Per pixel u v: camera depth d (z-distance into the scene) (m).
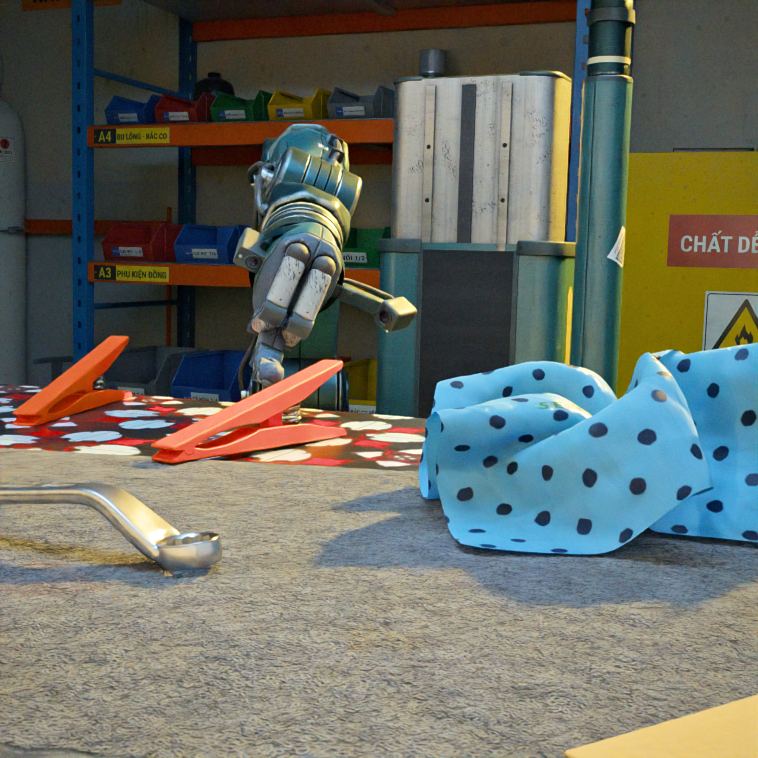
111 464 0.528
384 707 0.249
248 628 0.300
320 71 2.822
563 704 0.254
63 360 3.023
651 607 0.328
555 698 0.257
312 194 0.788
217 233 2.653
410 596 0.332
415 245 1.247
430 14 2.664
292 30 2.798
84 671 0.266
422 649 0.287
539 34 2.612
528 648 0.290
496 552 0.385
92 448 0.593
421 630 0.302
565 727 0.241
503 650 0.288
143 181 3.043
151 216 3.044
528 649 0.289
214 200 2.968
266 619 0.308
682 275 2.091
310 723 0.240
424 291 1.249
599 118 1.136
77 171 2.515
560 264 1.199
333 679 0.265
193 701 0.250
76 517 0.420
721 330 2.074
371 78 2.774
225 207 2.958
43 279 3.194
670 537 0.413
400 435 0.665
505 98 1.190
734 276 2.057
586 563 0.374
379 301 0.761
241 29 2.849
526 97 1.185
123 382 2.542
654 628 0.309
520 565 0.370
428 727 0.239
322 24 2.767
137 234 2.661
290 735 0.233
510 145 1.196
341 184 0.834
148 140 2.441
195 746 0.227
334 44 2.802
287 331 0.707
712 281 2.073
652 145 2.542
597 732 0.239
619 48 1.130
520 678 0.269
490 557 0.379
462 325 1.233
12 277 3.027
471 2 2.597
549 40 2.605
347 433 0.667
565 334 1.225
